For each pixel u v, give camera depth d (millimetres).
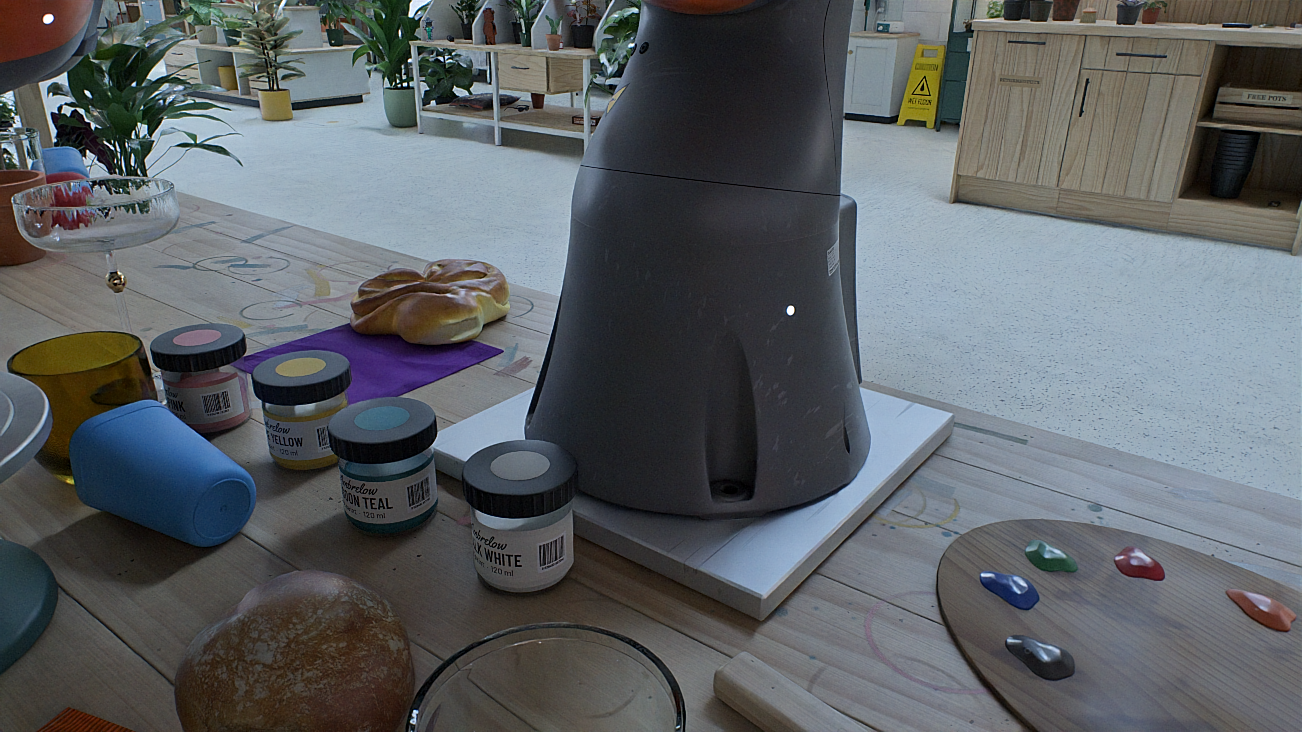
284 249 1113
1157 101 3999
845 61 561
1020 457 651
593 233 543
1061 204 4431
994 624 477
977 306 3237
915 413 675
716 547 515
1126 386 2617
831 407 565
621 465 547
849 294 683
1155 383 2638
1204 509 590
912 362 2763
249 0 6656
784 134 521
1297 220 3881
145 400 578
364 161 5557
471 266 890
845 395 579
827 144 540
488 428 646
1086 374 2693
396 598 498
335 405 622
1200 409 2482
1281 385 2635
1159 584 510
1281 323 3109
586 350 559
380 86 9114
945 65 6664
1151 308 3236
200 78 7966
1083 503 595
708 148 512
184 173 5180
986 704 430
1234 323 3104
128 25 3565
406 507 545
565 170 5369
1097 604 493
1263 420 2425
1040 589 505
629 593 504
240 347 663
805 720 398
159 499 518
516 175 5224
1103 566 525
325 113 7379
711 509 538
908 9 7155
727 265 515
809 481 555
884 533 561
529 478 484
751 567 498
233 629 385
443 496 595
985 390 2582
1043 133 4320
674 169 510
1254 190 4268
